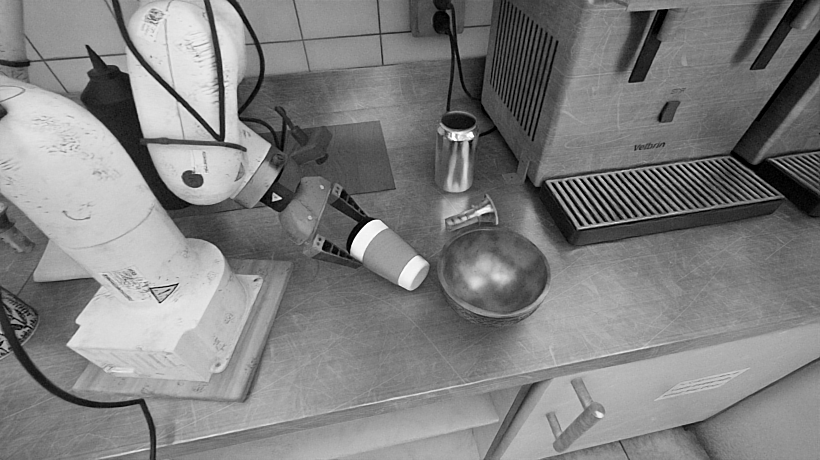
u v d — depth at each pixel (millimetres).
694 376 685
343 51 730
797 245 533
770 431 930
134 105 476
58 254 508
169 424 376
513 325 450
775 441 921
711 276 497
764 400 933
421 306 469
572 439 591
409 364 417
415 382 403
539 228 562
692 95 524
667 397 768
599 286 488
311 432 753
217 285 387
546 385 565
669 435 1174
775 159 616
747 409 983
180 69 285
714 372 693
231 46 313
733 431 1034
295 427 395
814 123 586
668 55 470
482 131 752
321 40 708
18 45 309
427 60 775
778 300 470
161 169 325
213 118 311
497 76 681
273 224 573
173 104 296
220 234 560
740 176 585
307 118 794
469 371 411
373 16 695
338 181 640
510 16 593
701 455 1135
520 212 586
